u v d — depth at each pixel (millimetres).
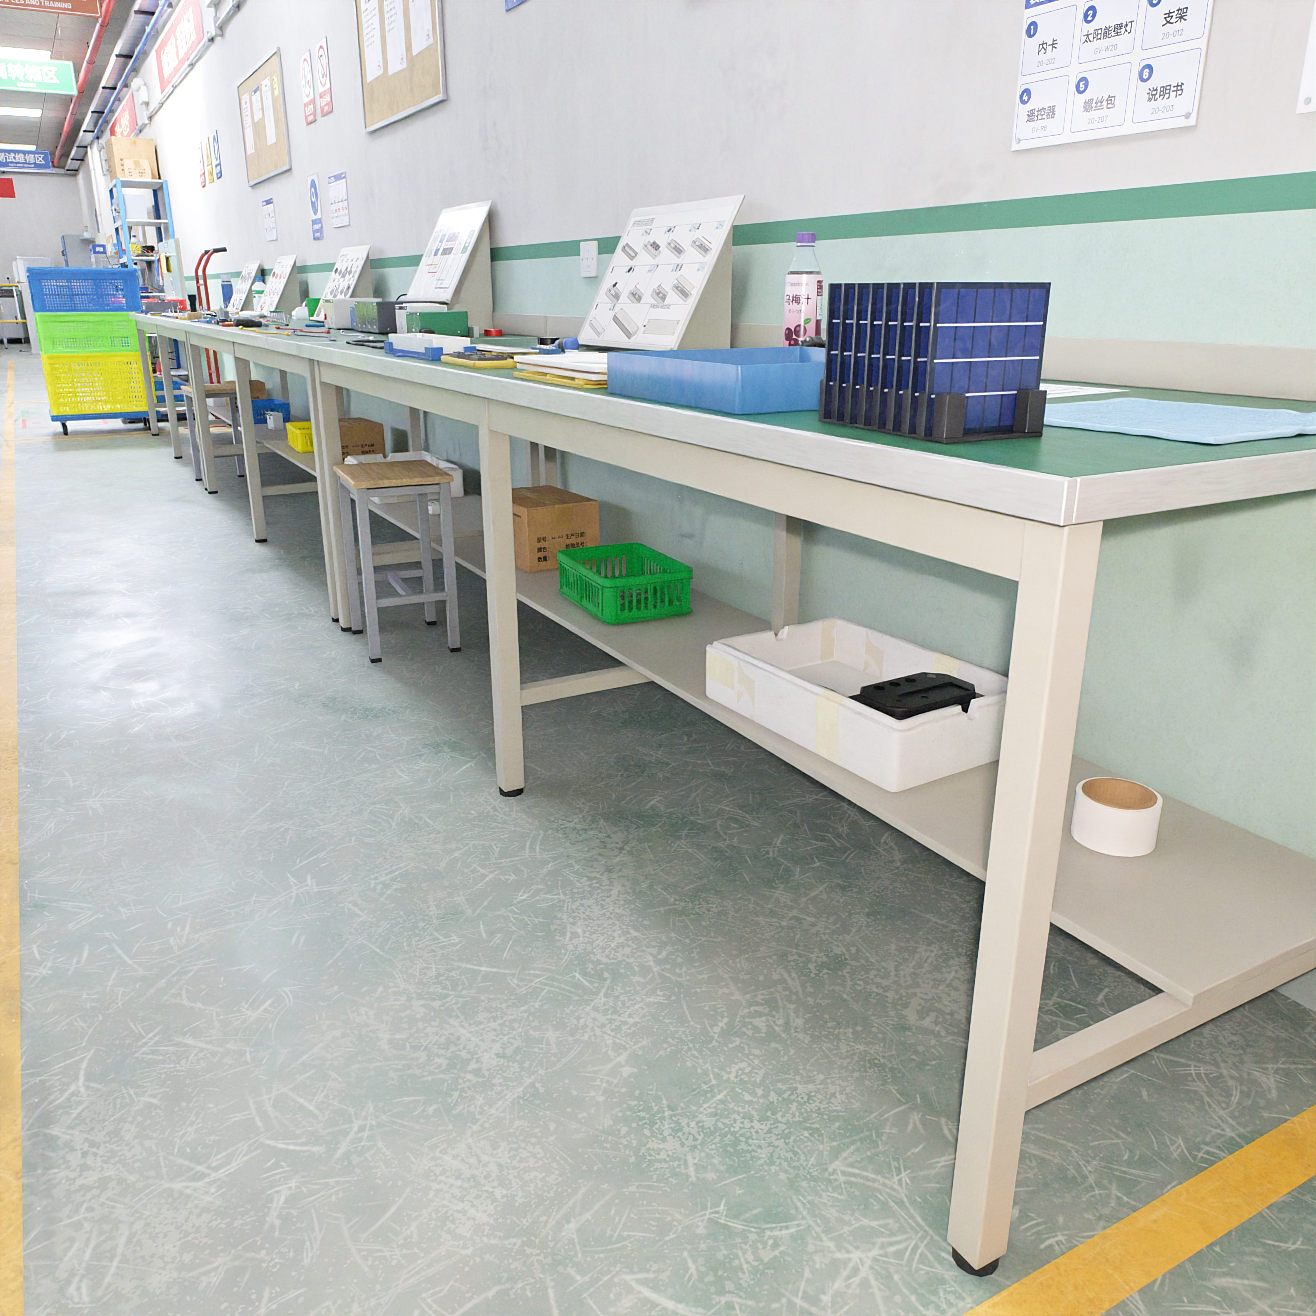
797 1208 1084
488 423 1750
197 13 6864
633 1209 1083
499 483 1788
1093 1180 1118
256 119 5829
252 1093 1241
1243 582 1373
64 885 1676
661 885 1674
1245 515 1357
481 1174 1127
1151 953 1131
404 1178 1122
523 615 3072
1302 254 1248
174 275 8545
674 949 1511
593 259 2739
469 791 1990
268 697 2453
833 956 1495
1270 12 1237
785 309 1858
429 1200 1094
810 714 1612
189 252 8803
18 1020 1365
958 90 1647
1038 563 805
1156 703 1513
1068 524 748
